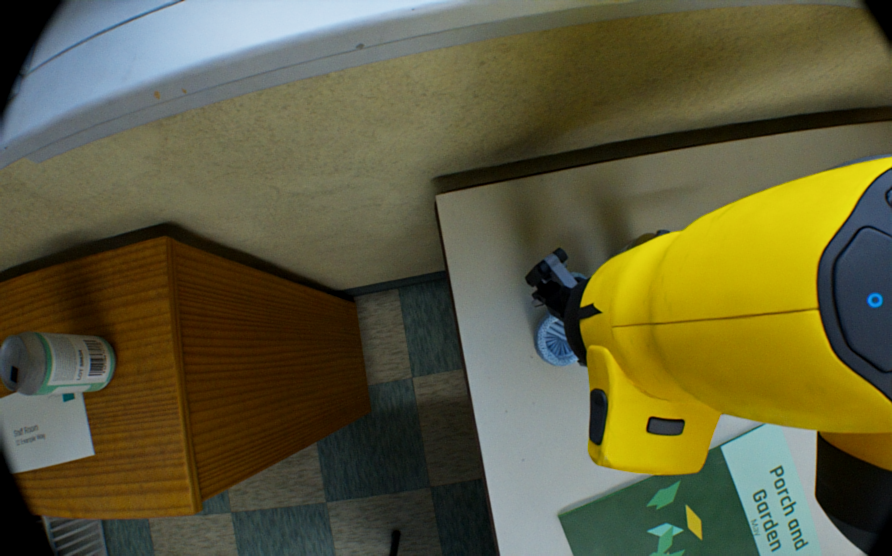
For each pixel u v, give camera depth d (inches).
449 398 47.12
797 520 16.61
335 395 37.54
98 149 13.09
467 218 19.74
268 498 46.54
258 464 23.36
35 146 8.85
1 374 13.60
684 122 19.89
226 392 21.88
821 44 14.27
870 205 3.65
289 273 34.65
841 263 3.70
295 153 16.52
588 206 19.49
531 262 19.25
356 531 45.48
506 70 13.84
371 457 46.63
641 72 15.14
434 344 48.12
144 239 21.55
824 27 13.16
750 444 17.29
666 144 22.26
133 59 8.31
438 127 16.67
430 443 46.51
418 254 36.32
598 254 19.13
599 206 19.46
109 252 19.15
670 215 19.21
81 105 8.27
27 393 13.96
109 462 17.59
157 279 18.76
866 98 19.33
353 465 46.61
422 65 12.86
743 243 4.83
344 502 46.04
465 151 19.12
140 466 17.49
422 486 45.85
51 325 18.79
